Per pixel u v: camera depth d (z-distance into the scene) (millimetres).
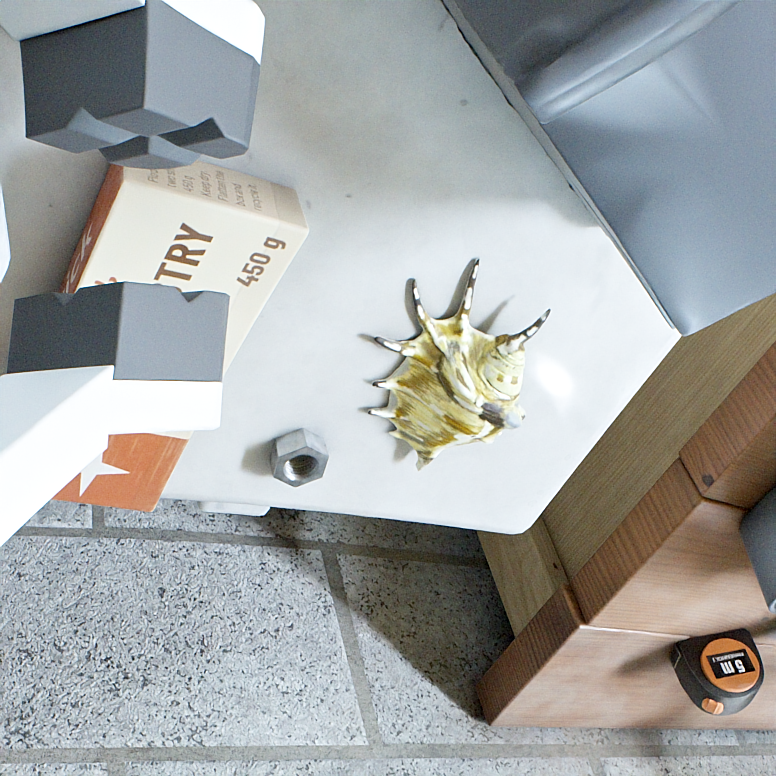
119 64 65
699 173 194
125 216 314
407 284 441
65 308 75
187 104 69
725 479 612
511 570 881
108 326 73
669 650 816
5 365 404
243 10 70
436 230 413
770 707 993
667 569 698
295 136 343
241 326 387
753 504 646
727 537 678
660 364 726
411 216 401
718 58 165
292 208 354
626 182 194
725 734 1024
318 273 419
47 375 76
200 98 70
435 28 311
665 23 139
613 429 783
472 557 977
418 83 333
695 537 668
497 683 841
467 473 591
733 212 207
